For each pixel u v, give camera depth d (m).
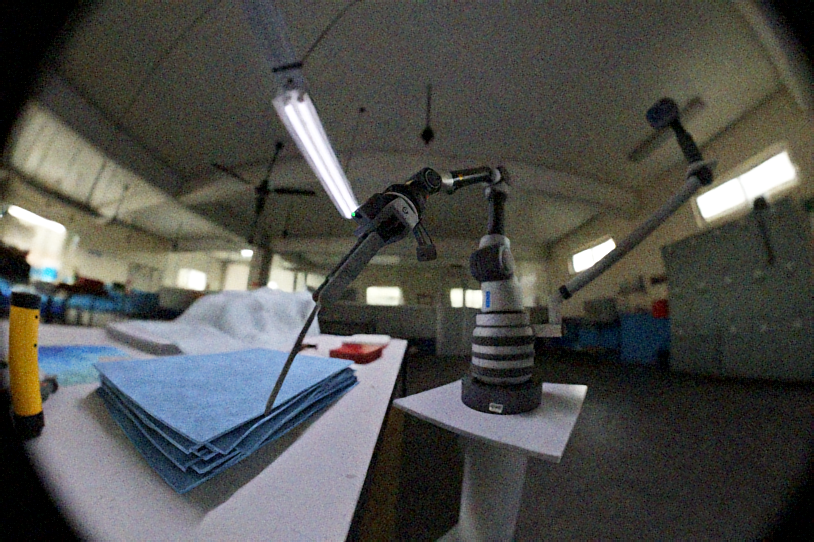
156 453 0.090
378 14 0.998
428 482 0.888
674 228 2.133
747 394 0.623
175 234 4.868
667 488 0.410
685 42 0.561
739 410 0.548
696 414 0.822
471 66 1.458
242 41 0.932
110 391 0.111
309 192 2.248
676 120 0.224
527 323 0.412
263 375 0.337
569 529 0.442
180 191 2.391
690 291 1.641
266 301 1.017
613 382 2.109
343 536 0.096
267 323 0.956
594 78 1.295
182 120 1.442
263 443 0.194
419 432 1.484
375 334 5.239
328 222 4.835
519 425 0.289
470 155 2.687
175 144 1.733
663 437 0.785
